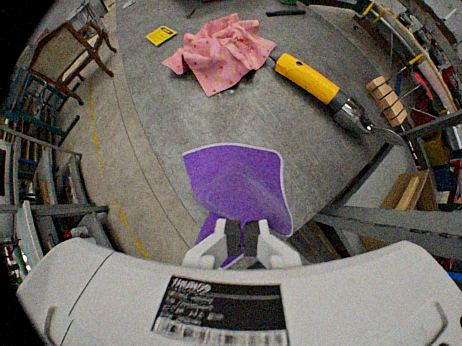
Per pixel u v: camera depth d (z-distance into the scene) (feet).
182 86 0.720
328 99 0.746
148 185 3.083
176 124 0.701
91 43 1.499
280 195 0.668
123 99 3.039
